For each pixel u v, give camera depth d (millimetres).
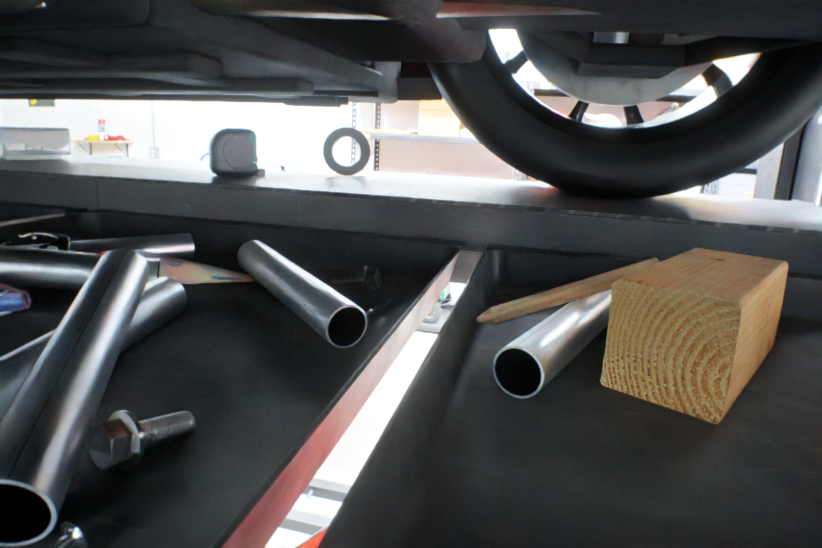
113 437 266
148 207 838
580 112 1018
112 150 5034
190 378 392
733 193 3453
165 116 4818
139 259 424
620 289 393
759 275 421
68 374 276
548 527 256
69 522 240
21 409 247
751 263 468
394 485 247
